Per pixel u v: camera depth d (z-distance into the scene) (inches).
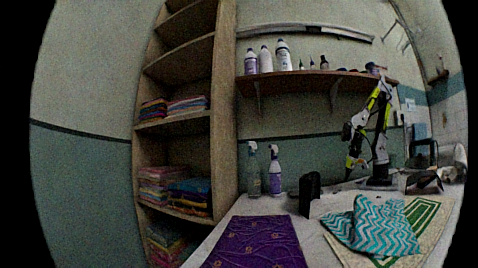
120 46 16.42
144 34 23.32
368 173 22.77
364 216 7.11
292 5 31.09
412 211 4.08
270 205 19.58
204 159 30.83
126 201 18.53
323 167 25.68
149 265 18.35
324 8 29.01
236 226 13.14
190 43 20.61
